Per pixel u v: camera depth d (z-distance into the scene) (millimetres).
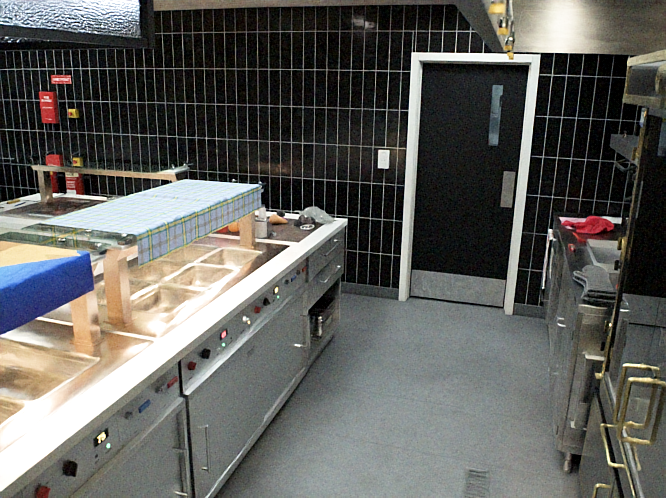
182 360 2146
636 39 2652
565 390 2676
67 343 2072
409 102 4544
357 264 5060
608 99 4119
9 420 1588
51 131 5685
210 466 2325
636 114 4088
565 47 2755
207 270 2970
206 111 5112
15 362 2082
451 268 4920
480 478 2764
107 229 2228
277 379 3145
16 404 1673
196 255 3346
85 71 5383
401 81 4533
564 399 2689
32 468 1414
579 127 4228
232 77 4952
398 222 4846
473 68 4444
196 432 2268
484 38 2063
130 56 5197
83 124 5545
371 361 3923
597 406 2385
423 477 2768
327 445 3004
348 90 4680
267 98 4907
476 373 3782
